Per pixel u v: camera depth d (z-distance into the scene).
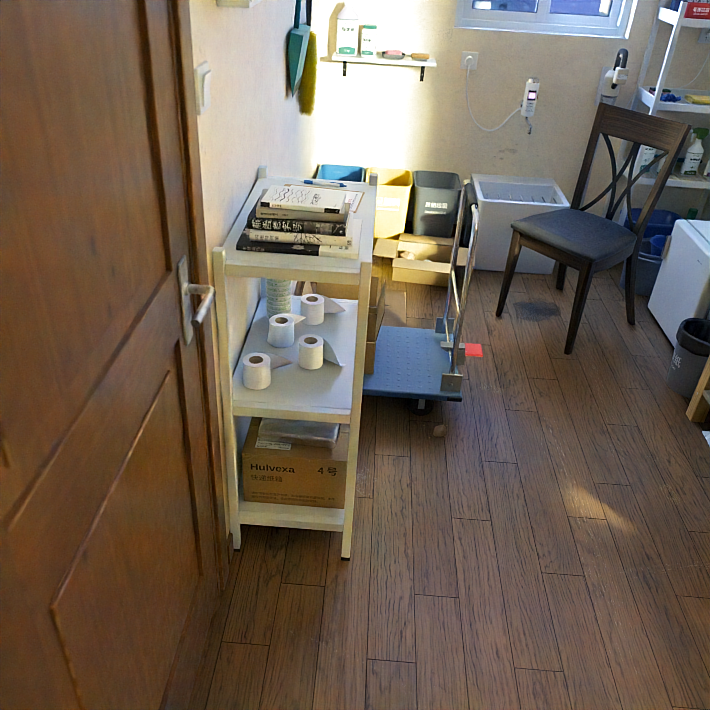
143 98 1.045
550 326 3.272
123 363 1.011
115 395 0.987
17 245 0.692
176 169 1.203
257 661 1.737
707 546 2.143
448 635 1.829
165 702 1.413
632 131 3.014
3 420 0.690
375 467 2.372
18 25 0.663
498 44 3.556
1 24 0.634
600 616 1.904
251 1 1.403
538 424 2.624
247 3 1.392
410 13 3.500
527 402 2.741
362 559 2.030
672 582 2.017
